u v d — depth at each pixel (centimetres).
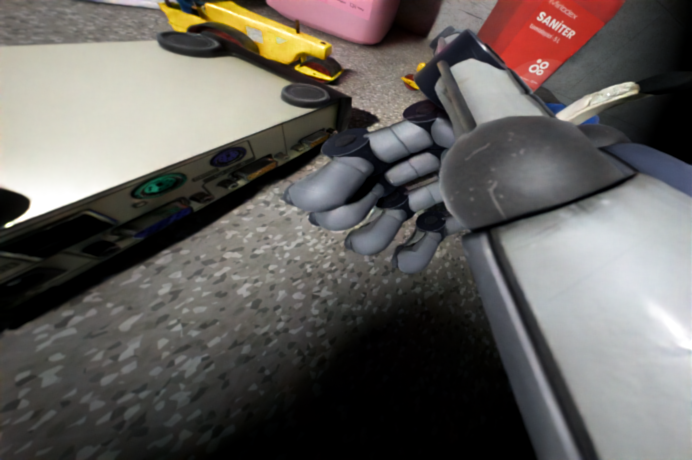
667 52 54.8
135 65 8.6
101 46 8.6
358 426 7.1
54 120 6.2
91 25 13.9
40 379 5.6
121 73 8.1
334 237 10.8
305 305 8.6
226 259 8.6
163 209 7.4
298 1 24.0
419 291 10.7
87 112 6.7
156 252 8.0
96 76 7.6
